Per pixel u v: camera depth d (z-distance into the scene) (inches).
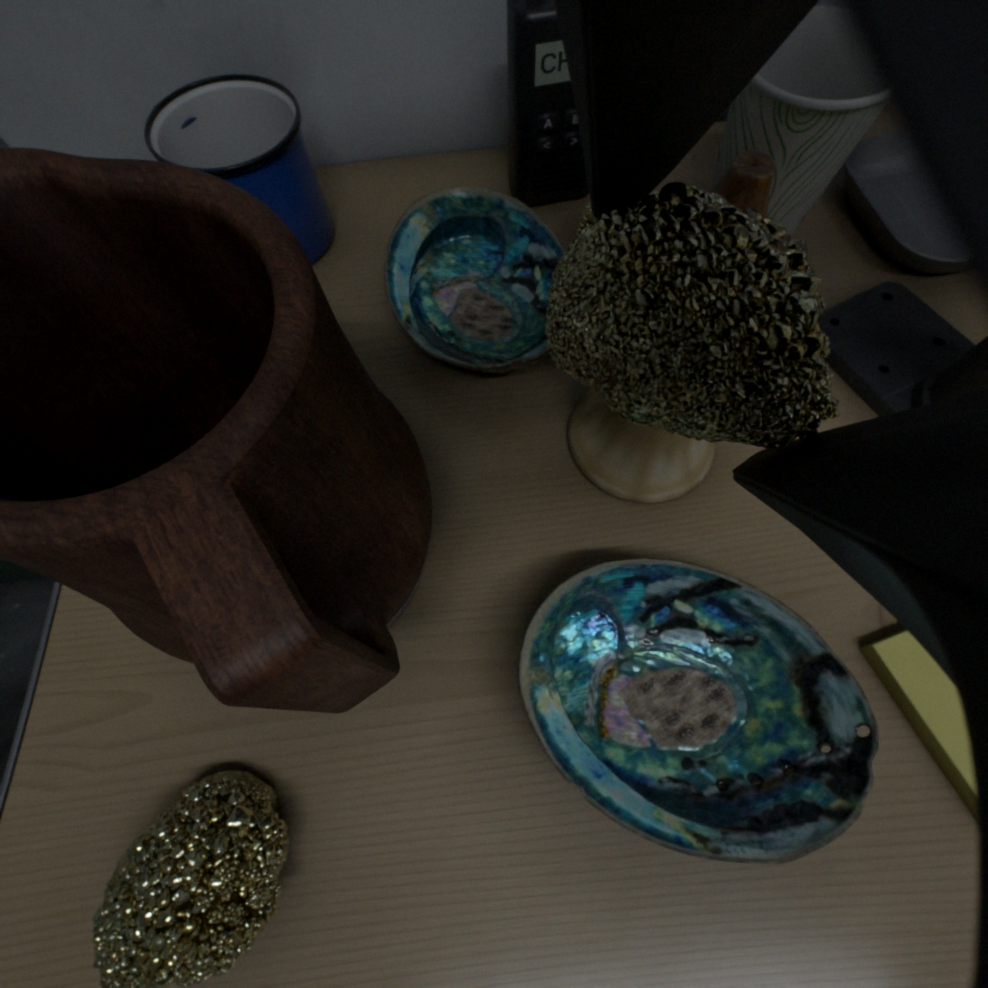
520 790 9.25
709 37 3.10
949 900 8.46
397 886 8.74
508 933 8.44
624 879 8.67
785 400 3.94
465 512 11.47
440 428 12.36
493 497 11.59
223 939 7.49
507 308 13.39
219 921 7.59
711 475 11.62
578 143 13.75
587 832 8.95
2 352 6.01
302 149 12.78
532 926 8.46
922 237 14.15
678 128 3.89
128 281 6.77
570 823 9.02
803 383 3.91
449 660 10.20
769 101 10.39
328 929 8.55
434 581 10.86
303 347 4.88
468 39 14.10
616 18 2.55
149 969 7.23
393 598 8.25
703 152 16.07
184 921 7.57
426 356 13.24
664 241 3.76
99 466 7.63
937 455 2.92
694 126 3.99
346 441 5.95
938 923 8.35
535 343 12.17
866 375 12.06
